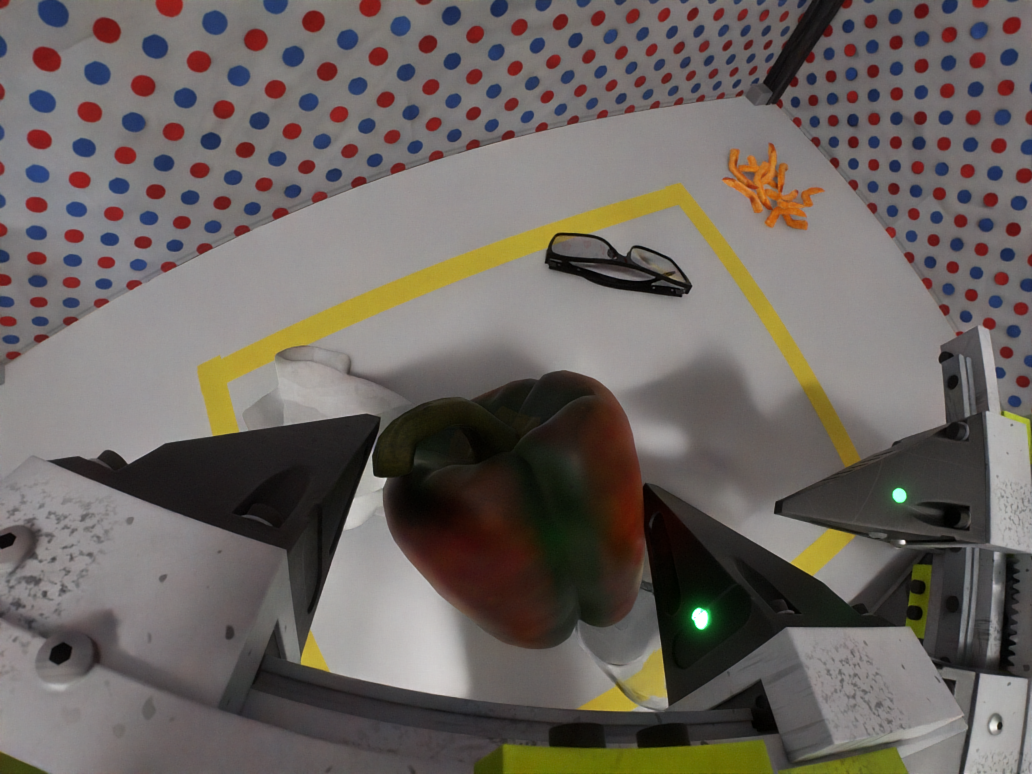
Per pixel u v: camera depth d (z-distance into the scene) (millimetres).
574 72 415
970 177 358
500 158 463
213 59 240
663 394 386
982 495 87
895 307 453
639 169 476
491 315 398
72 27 167
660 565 104
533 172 459
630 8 354
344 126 359
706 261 440
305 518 58
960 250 407
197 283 388
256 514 54
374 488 293
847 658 55
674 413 381
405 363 377
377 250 412
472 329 392
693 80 492
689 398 387
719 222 461
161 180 301
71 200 261
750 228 463
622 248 434
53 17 156
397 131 395
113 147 250
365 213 426
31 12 147
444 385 373
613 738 52
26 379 338
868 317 441
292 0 232
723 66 483
